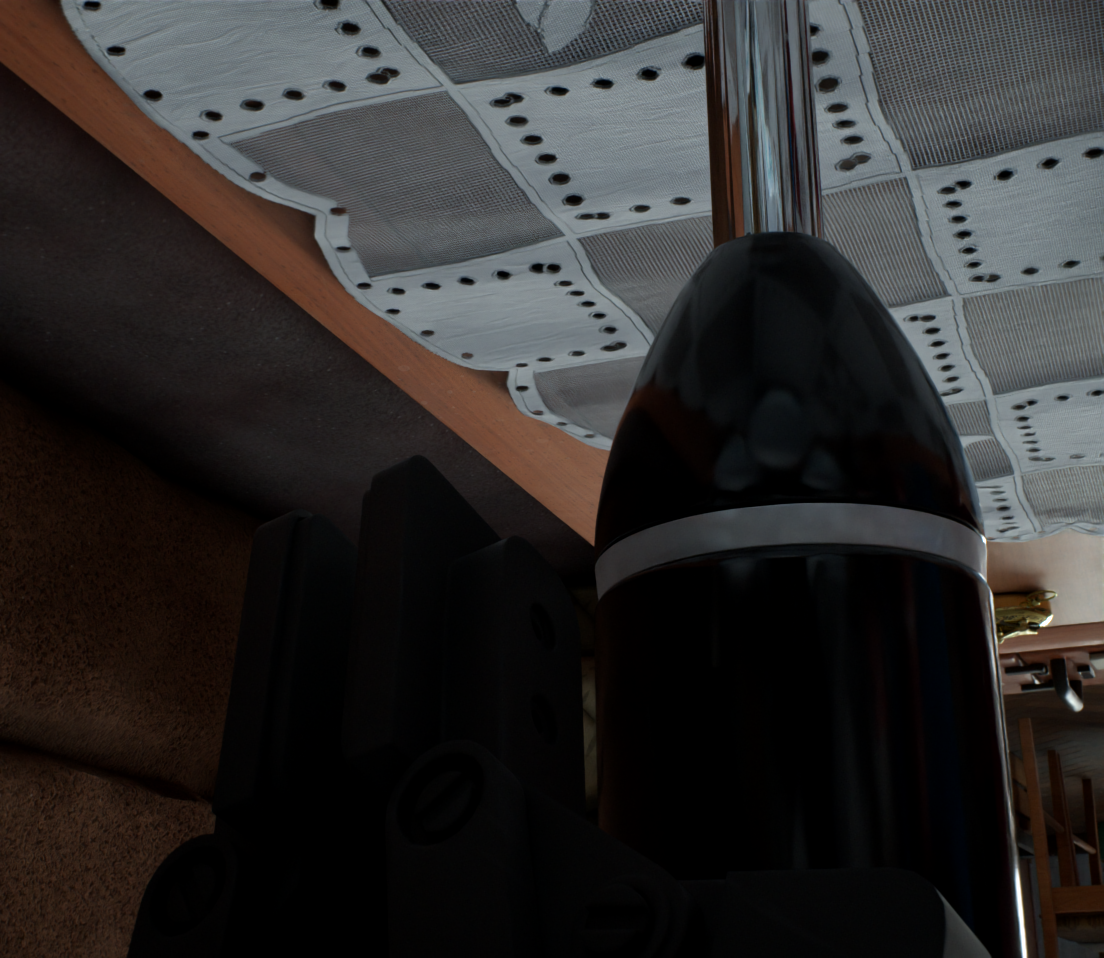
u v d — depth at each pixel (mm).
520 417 694
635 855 141
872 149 492
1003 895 194
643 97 461
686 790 194
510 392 661
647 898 137
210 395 997
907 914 127
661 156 495
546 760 165
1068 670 2372
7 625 849
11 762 841
